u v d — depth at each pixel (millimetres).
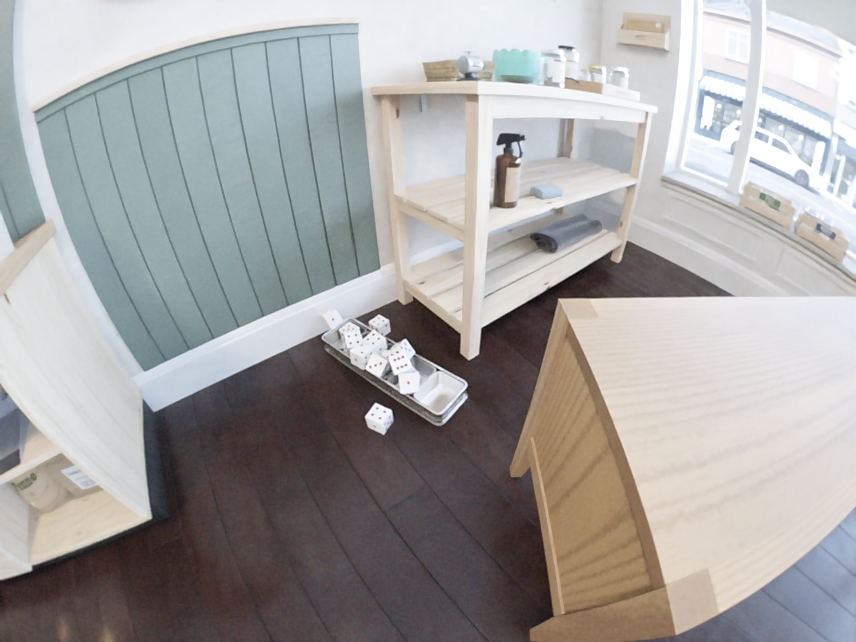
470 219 811
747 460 227
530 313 1268
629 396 316
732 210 1198
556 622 347
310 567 577
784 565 127
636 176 1300
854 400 227
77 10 254
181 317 848
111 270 647
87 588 359
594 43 1327
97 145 488
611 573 252
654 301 448
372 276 1239
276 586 530
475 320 997
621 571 235
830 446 196
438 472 778
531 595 522
